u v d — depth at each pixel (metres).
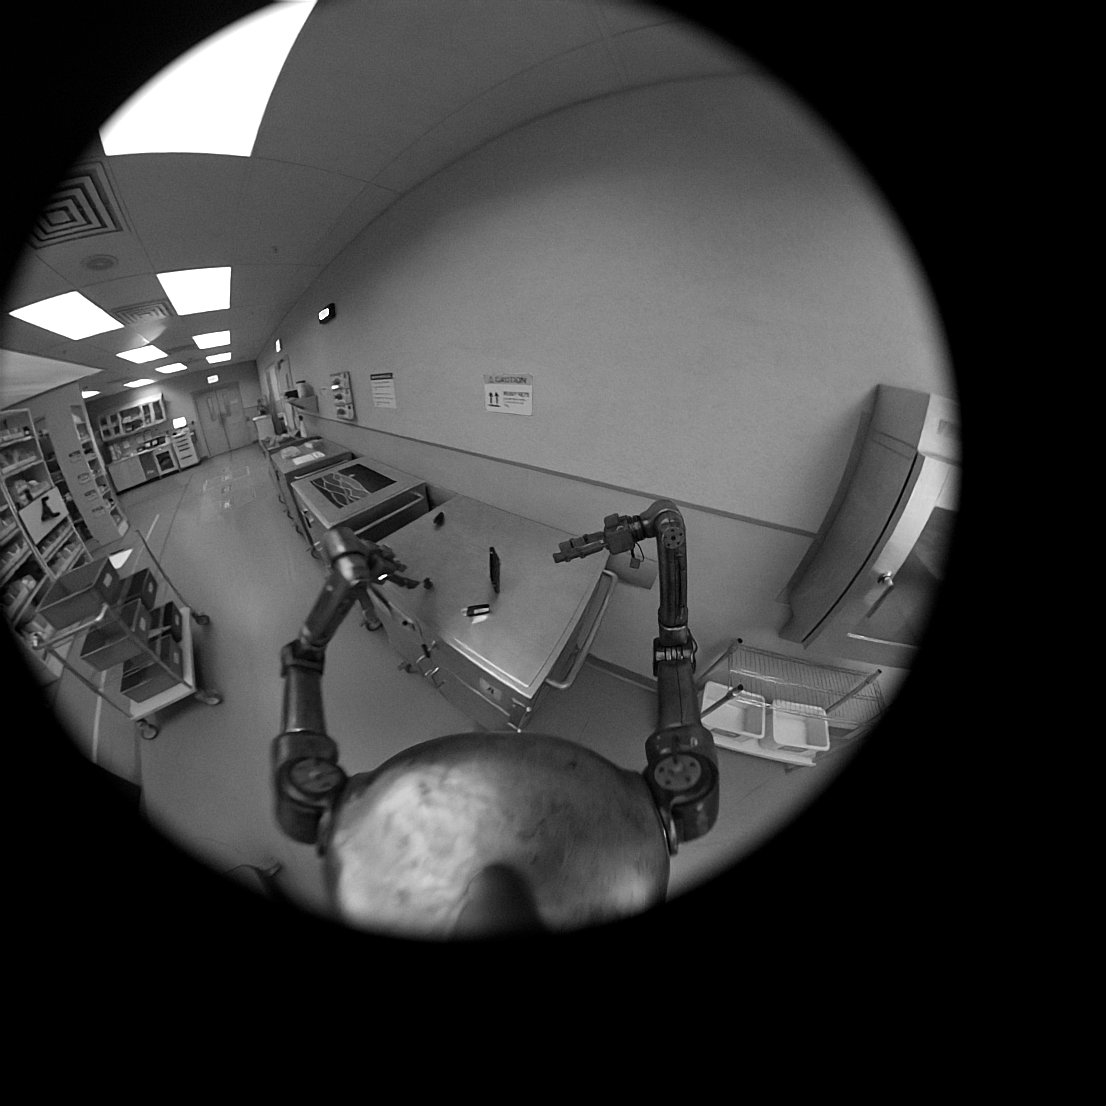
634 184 0.462
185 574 1.691
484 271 0.927
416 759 0.176
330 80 0.246
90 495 1.503
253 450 6.164
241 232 0.896
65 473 1.135
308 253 1.456
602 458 0.874
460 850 0.075
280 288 1.960
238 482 4.016
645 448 0.758
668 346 0.614
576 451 0.937
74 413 1.311
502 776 0.152
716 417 0.574
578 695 1.010
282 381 3.907
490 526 1.082
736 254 0.376
